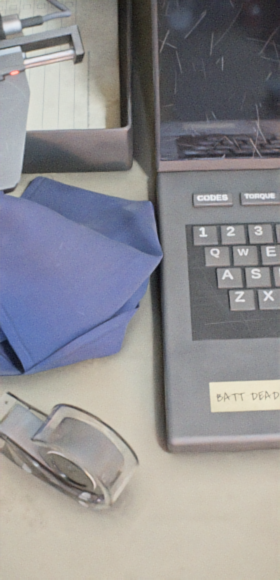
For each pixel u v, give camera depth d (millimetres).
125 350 753
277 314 740
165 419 720
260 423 692
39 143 819
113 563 662
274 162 814
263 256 767
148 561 662
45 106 885
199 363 720
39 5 962
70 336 736
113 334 741
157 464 701
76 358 737
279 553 661
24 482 697
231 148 806
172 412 700
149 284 785
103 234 789
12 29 677
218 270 761
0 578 658
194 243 776
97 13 952
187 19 741
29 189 835
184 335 733
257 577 652
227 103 782
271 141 802
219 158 811
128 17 882
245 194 799
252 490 687
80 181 844
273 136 799
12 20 677
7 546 671
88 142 818
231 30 746
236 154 809
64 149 825
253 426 691
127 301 759
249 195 798
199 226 787
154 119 795
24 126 668
